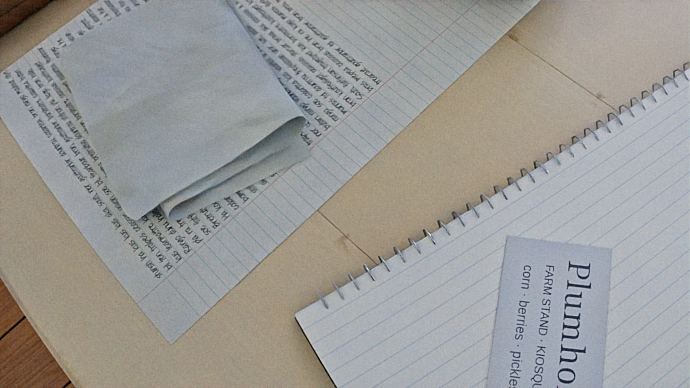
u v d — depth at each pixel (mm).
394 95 399
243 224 344
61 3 422
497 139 387
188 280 322
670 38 438
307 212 351
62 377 1019
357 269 335
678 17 449
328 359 297
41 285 309
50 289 309
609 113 393
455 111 396
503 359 304
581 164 370
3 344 1035
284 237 342
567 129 393
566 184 362
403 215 355
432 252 334
